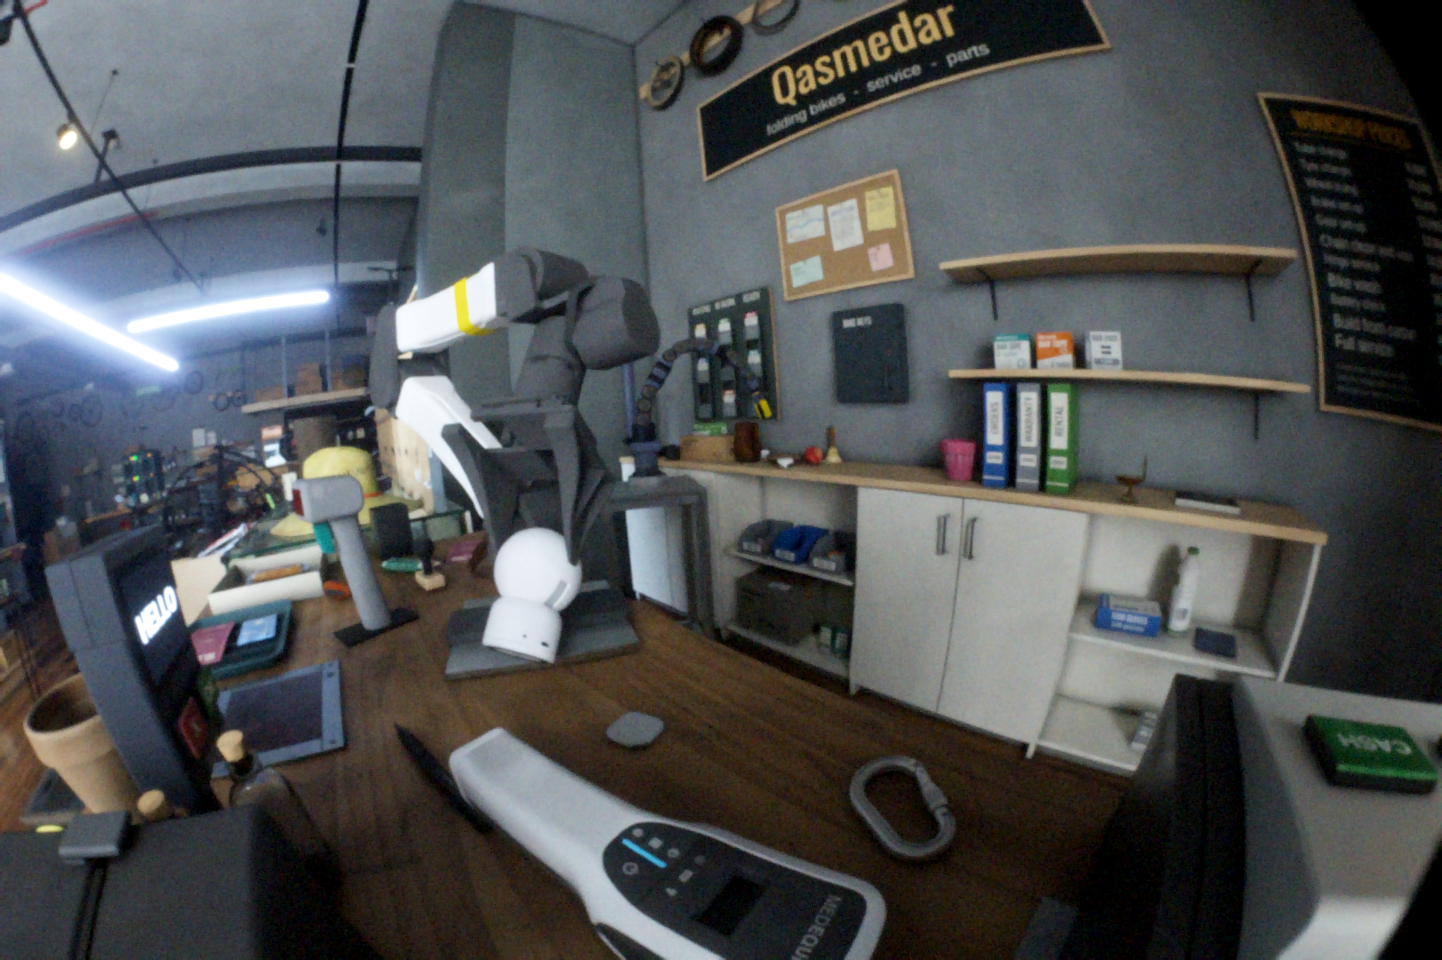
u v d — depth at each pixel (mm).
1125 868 85
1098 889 101
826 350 1979
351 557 458
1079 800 175
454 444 342
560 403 331
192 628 416
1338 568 434
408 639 466
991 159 1198
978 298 1407
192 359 6279
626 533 2961
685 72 2205
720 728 316
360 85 2162
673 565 2554
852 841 200
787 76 1708
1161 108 625
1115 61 667
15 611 1515
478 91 1946
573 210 2467
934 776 234
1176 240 781
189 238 3018
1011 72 990
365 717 317
